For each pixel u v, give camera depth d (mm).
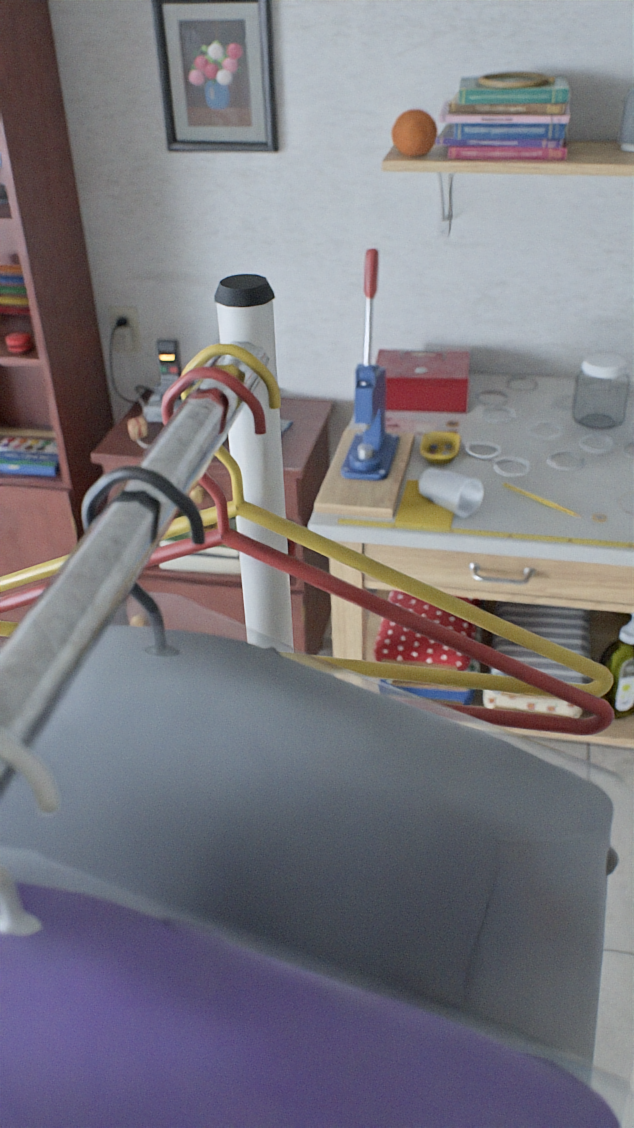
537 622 2208
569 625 2191
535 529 1777
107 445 2268
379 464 1904
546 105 1843
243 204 2236
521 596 1848
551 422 2113
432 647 2081
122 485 403
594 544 1732
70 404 2344
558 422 2112
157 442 427
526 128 1870
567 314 2221
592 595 1816
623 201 2070
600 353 2059
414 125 1901
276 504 571
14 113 1986
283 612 613
